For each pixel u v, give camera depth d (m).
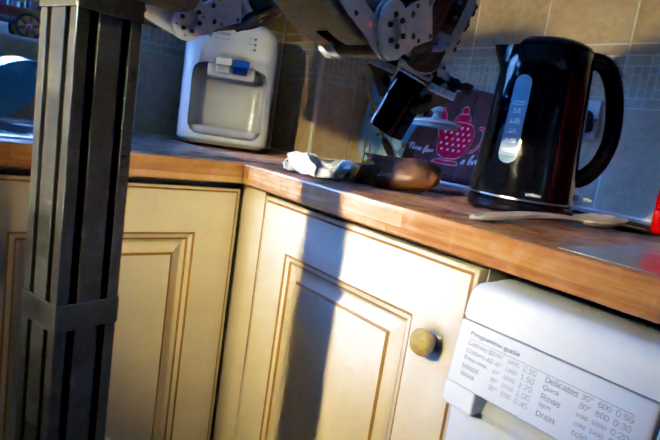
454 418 0.660
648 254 0.623
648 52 1.126
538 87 0.814
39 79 0.484
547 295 0.626
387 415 0.798
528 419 0.563
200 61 1.346
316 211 0.939
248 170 1.037
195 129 1.370
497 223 0.708
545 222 0.809
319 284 0.925
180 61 1.530
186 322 1.084
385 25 0.525
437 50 0.755
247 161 1.112
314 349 0.920
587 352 0.528
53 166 0.476
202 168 1.001
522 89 0.826
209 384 1.149
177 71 1.531
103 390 0.542
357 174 0.971
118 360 1.015
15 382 0.921
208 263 1.086
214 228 1.077
